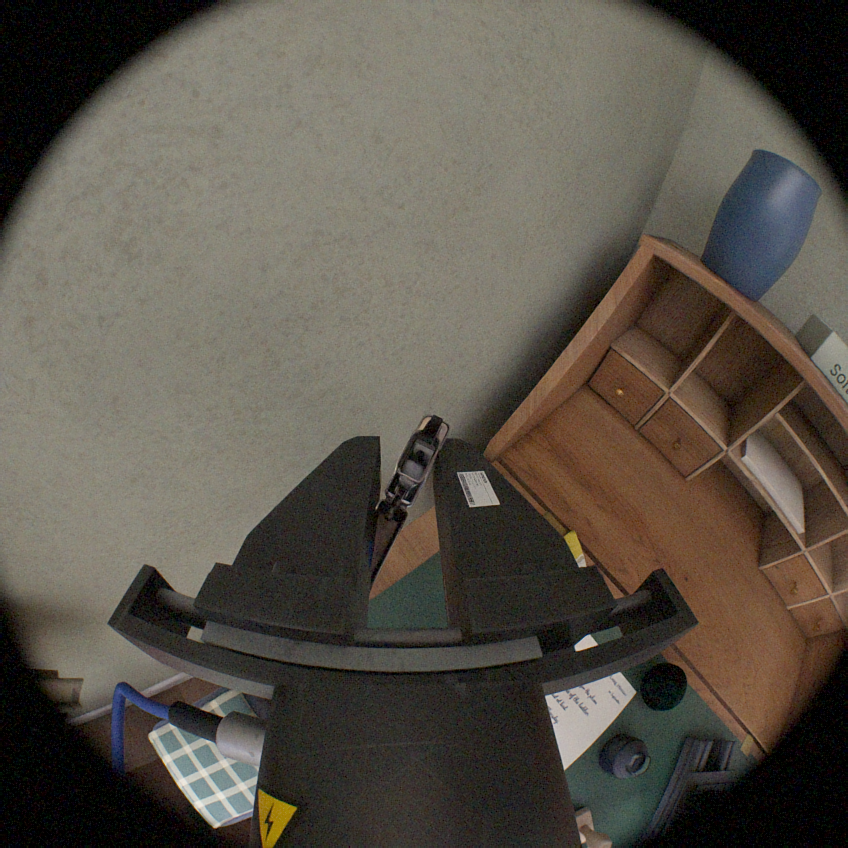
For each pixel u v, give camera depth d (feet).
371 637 0.168
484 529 0.252
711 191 0.872
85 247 0.177
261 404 0.635
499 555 0.225
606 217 1.007
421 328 0.835
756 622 0.766
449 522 0.258
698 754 0.368
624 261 1.540
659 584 0.184
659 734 0.536
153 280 0.295
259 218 0.354
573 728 0.625
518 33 0.246
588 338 1.079
